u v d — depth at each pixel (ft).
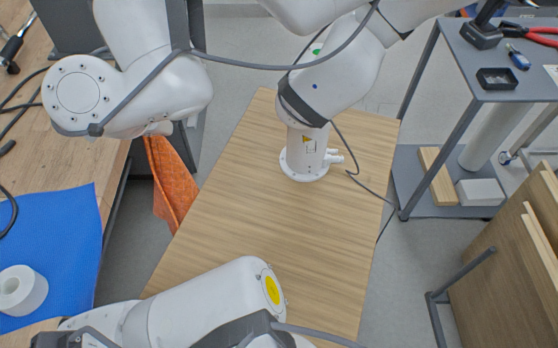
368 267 2.325
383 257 4.936
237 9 8.396
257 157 2.871
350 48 1.562
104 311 1.125
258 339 0.849
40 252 1.856
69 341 0.911
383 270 4.826
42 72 2.730
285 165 2.782
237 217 2.546
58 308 1.682
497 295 3.298
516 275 2.972
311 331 0.825
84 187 2.096
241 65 1.109
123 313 1.069
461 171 5.234
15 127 2.389
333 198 2.639
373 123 3.093
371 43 1.608
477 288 3.684
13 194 2.072
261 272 0.972
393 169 5.259
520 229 2.771
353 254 2.378
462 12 8.202
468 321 3.952
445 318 4.457
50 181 2.126
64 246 1.875
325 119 1.877
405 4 1.503
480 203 4.828
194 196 2.668
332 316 2.144
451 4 1.369
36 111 2.479
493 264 3.331
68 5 2.513
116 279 4.760
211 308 0.907
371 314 4.488
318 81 1.689
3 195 2.068
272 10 1.086
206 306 0.915
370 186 2.702
